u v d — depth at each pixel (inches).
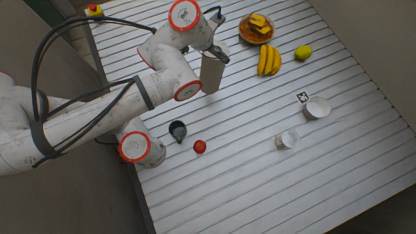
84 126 15.37
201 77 32.94
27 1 62.75
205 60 28.73
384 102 39.79
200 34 19.36
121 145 28.80
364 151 36.65
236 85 41.11
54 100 20.69
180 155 36.51
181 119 38.75
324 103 38.22
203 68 30.60
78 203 34.82
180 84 17.37
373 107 39.45
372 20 36.81
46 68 43.88
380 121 38.51
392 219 43.44
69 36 84.86
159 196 34.26
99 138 54.23
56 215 29.15
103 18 16.67
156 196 34.26
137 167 35.84
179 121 36.12
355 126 38.20
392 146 36.93
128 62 42.97
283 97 40.20
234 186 34.75
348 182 34.91
